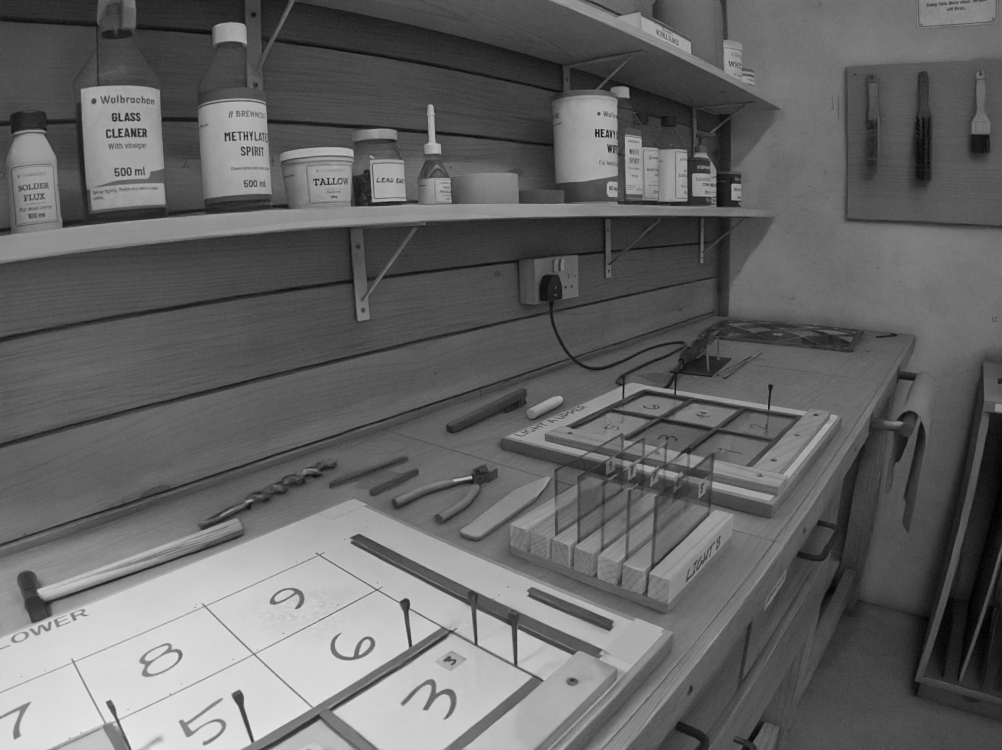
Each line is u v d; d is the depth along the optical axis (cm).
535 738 32.9
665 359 137.8
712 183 149.2
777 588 72.7
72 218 59.1
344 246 87.9
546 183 121.2
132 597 48.4
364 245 90.6
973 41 128.0
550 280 116.3
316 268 84.9
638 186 118.2
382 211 68.1
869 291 164.0
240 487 76.6
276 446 84.0
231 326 76.4
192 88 66.8
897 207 151.9
